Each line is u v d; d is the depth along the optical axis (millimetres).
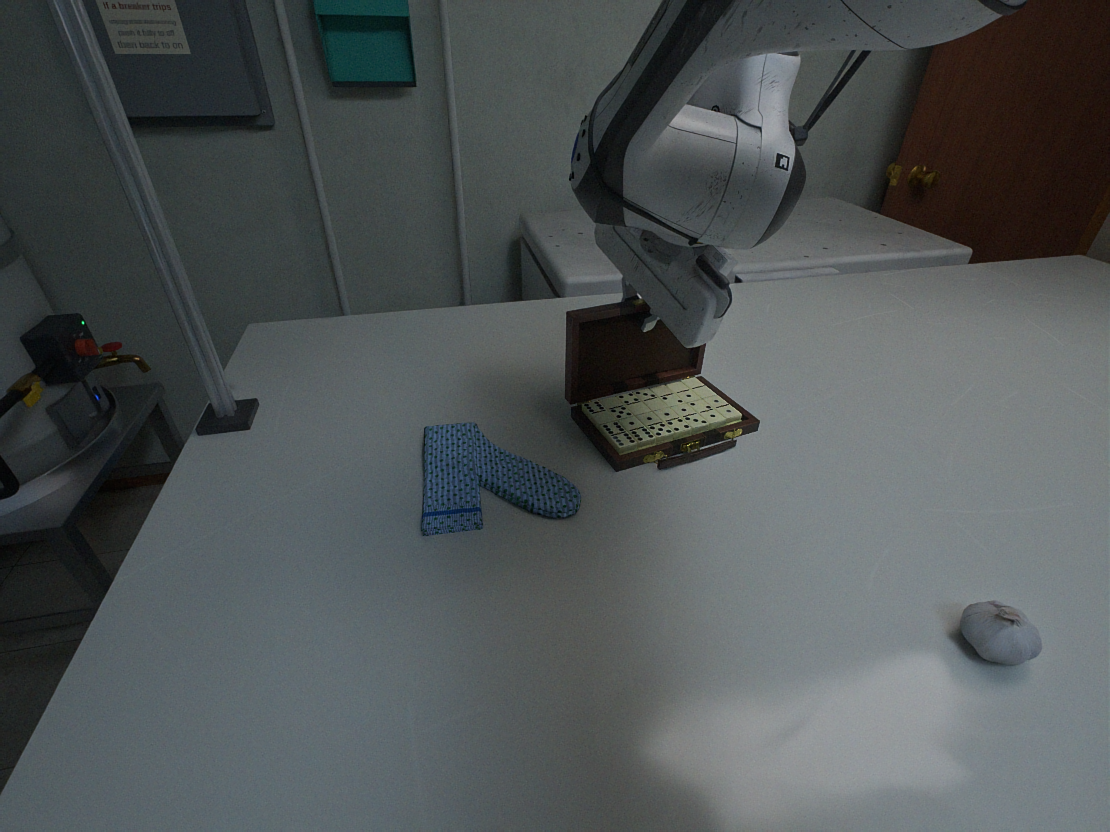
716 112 421
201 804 354
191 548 530
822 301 1049
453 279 1729
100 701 408
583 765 374
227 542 537
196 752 379
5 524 1153
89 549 1245
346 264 1632
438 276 1713
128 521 1735
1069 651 448
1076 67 1616
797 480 620
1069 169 1814
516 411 730
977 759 380
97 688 416
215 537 542
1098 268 1217
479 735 390
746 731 394
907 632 461
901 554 531
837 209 1612
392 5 1237
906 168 1655
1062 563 524
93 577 1252
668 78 318
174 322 1614
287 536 544
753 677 427
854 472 632
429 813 351
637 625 464
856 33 254
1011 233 1900
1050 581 506
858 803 357
